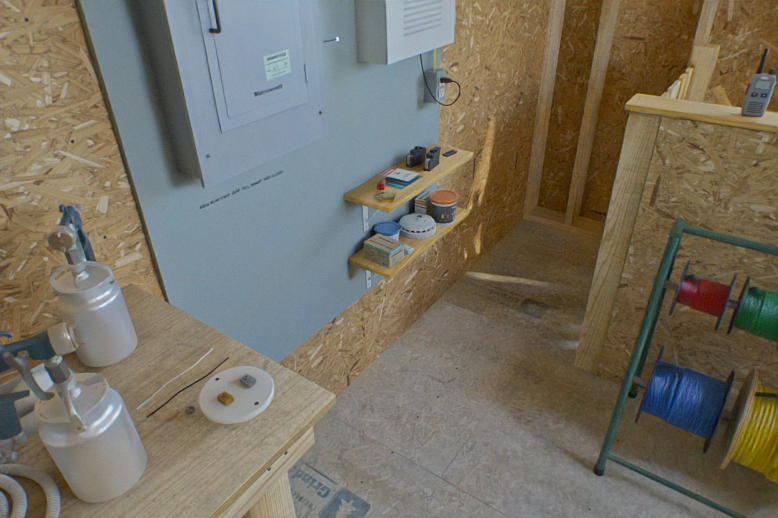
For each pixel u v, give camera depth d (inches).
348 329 76.00
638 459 69.31
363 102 62.44
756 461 58.18
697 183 61.42
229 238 51.73
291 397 33.94
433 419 75.37
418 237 72.71
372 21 56.00
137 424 32.31
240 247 53.26
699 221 63.14
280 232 57.39
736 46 91.87
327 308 68.88
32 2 33.56
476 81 85.59
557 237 117.38
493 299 98.71
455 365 84.38
